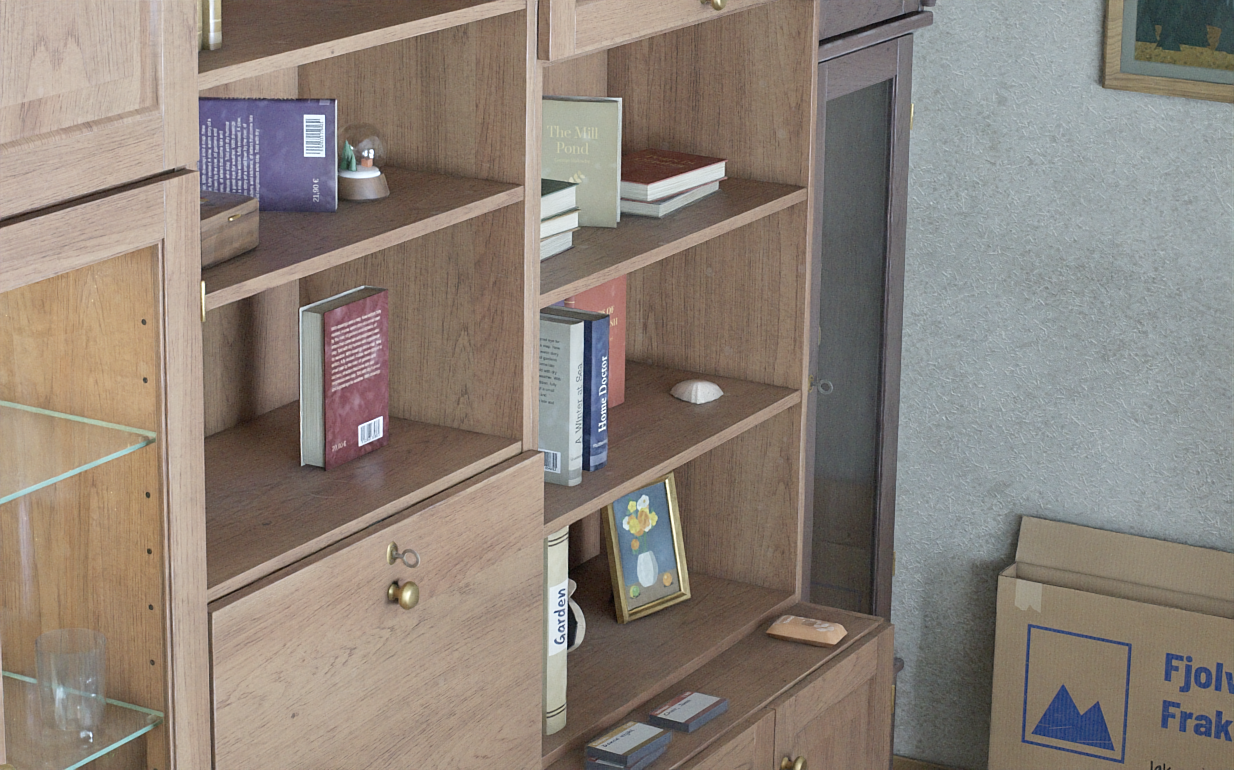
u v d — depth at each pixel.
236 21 3.530
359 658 3.577
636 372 4.689
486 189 3.799
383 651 3.622
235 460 3.786
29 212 2.992
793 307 4.600
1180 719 5.334
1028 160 5.403
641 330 4.733
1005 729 5.501
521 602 3.900
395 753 3.674
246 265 3.397
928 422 5.593
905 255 5.552
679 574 4.633
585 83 4.622
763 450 4.670
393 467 3.777
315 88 3.949
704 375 4.682
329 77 3.936
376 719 3.627
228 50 3.345
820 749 4.452
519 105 3.808
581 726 4.154
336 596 3.518
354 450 3.803
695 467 4.733
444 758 3.777
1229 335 5.286
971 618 5.626
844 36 4.809
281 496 3.655
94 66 3.019
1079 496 5.477
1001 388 5.511
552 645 4.098
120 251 3.092
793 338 4.610
